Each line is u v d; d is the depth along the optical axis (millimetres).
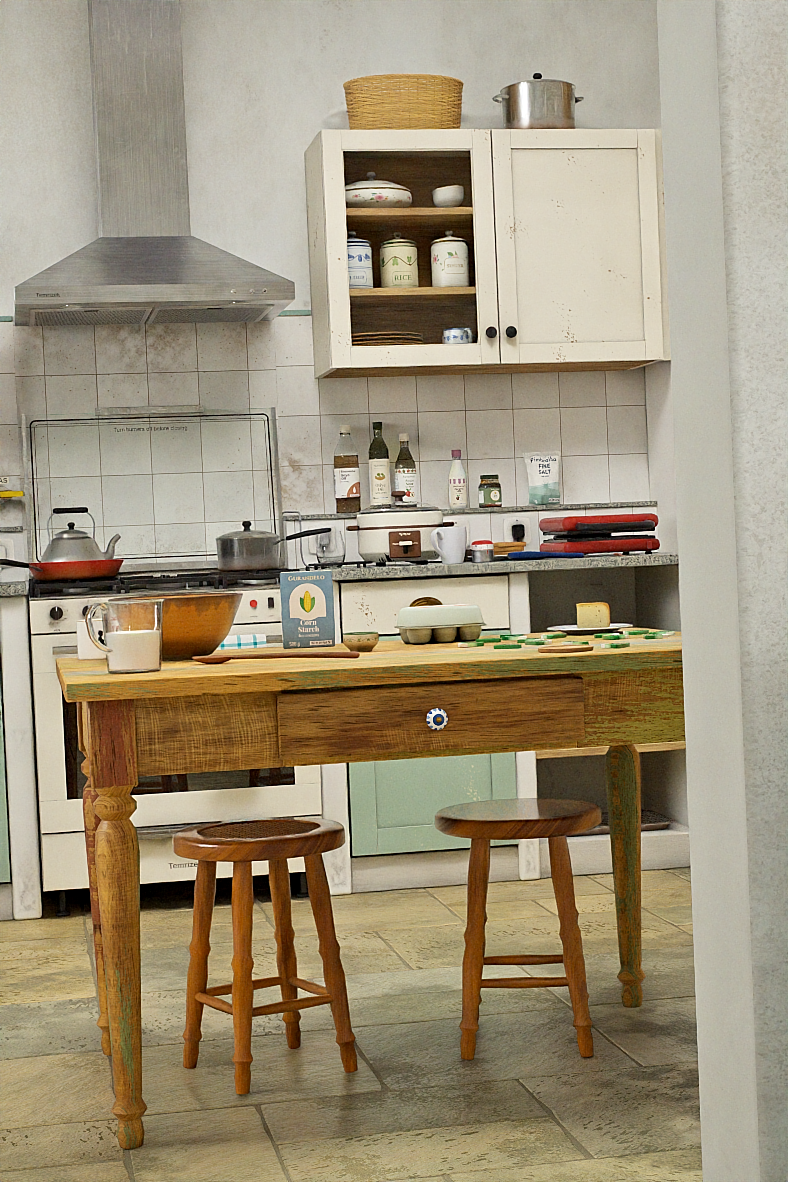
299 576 3799
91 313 5415
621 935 3966
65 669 3443
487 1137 3155
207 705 3173
